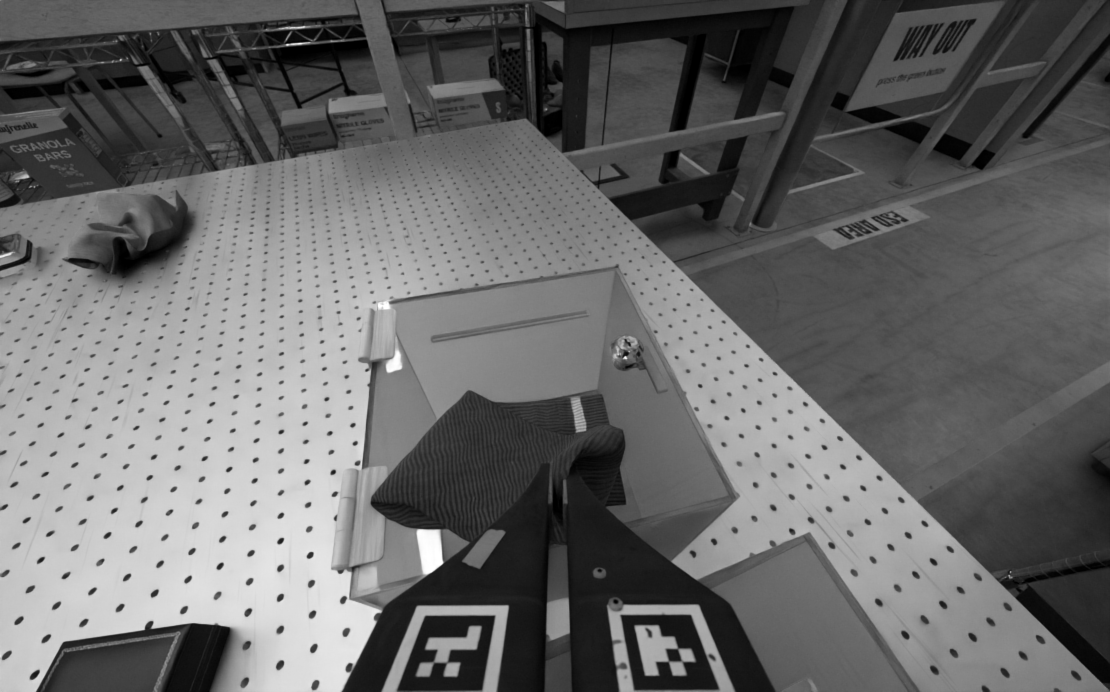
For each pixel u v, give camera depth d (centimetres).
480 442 22.0
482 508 20.0
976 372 138.4
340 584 35.3
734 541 37.8
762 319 154.7
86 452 43.2
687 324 56.4
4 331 54.7
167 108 86.4
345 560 18.5
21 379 49.5
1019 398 131.5
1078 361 141.9
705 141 145.0
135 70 313.1
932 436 122.2
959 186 224.2
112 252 63.0
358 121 117.9
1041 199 215.7
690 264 176.8
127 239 60.5
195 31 80.1
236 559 36.5
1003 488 111.7
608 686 6.2
